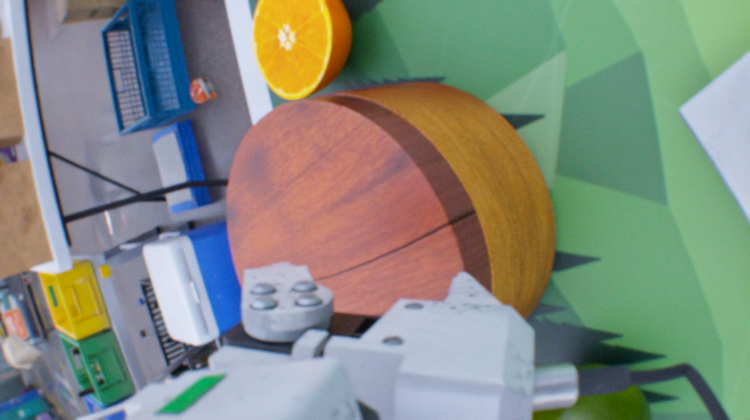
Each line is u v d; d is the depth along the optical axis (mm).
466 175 205
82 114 2892
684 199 205
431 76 274
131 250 1993
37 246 1277
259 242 268
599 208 232
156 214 2432
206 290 1734
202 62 1870
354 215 218
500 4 238
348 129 208
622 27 204
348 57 307
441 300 199
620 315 236
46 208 1282
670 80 197
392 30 282
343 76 313
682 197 205
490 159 221
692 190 201
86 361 1772
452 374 90
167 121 2077
